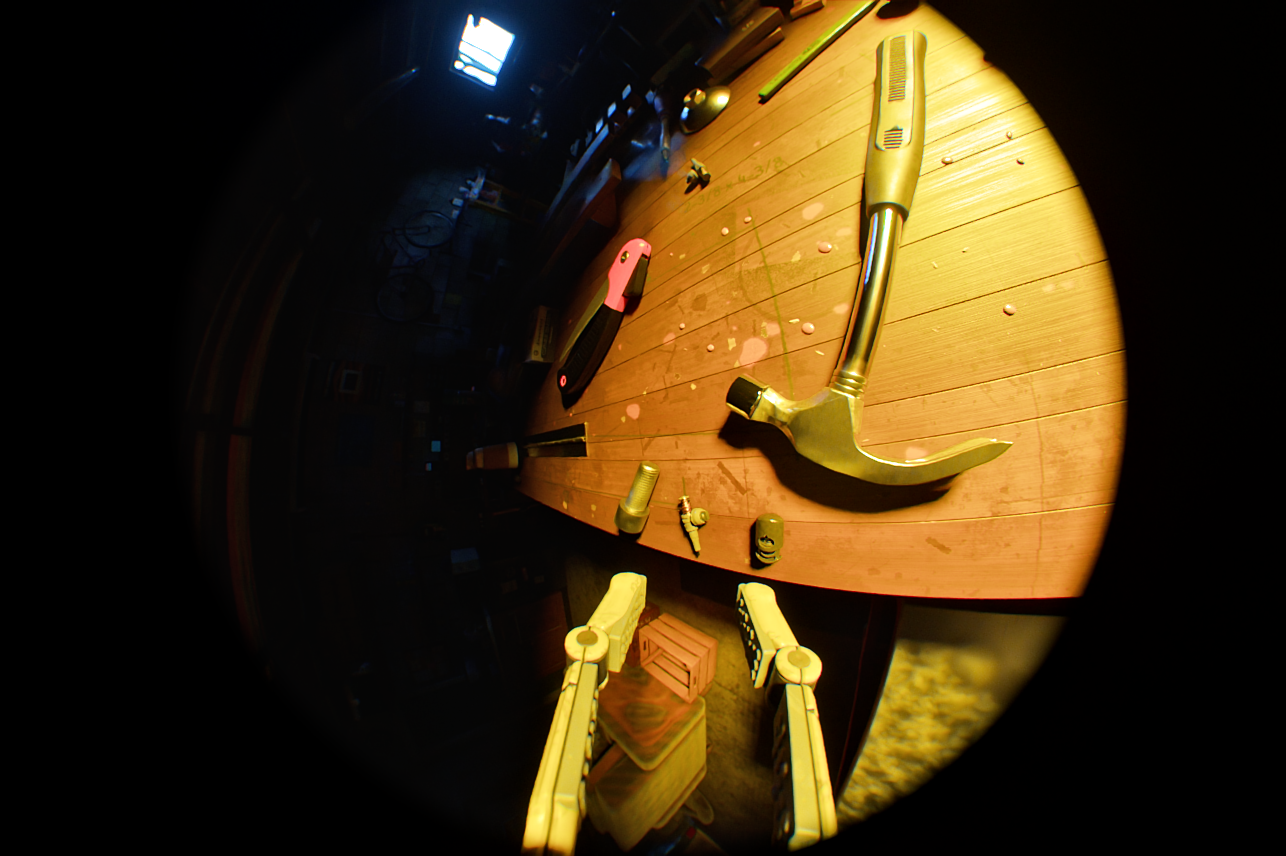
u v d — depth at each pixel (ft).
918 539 0.254
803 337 0.447
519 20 3.645
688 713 2.312
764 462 0.490
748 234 0.542
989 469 0.192
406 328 6.572
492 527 6.784
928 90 0.179
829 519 0.375
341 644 2.569
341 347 4.943
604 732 2.635
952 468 0.204
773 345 0.495
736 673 2.737
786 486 0.448
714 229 0.621
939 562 0.220
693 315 0.663
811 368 0.433
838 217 0.380
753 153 0.520
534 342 1.289
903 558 0.265
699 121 0.642
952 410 0.244
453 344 7.749
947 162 0.201
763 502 0.479
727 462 0.555
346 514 4.300
